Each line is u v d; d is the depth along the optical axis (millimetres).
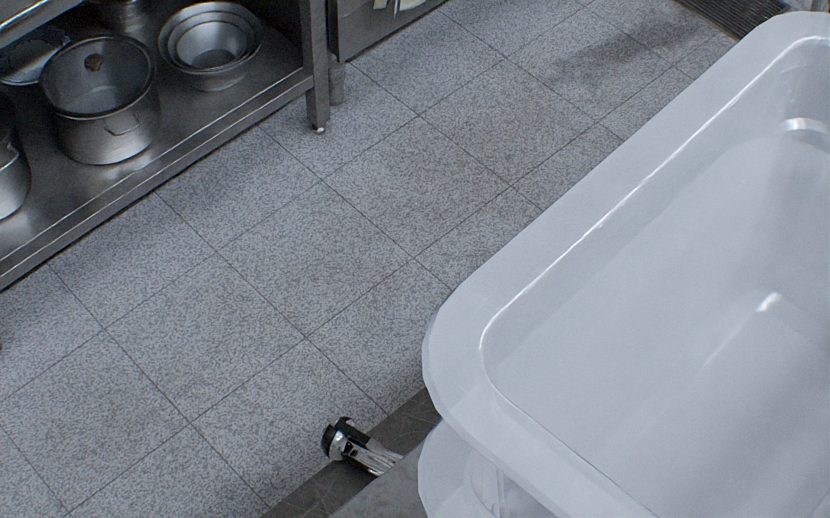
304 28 2575
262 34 2607
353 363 2433
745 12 3140
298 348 2454
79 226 2394
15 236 2369
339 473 1275
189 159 2527
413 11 2762
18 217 2400
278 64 2682
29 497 2226
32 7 1900
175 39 2636
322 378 2410
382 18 2693
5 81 2628
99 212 2415
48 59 2679
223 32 2675
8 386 2381
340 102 2881
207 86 2592
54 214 2406
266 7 2790
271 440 2320
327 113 2782
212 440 2317
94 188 2450
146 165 2491
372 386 2400
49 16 2005
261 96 2619
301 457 2298
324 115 2779
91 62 2401
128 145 2467
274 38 2737
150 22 2773
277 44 2724
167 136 2542
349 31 2636
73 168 2484
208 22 2663
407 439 1302
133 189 2451
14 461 2273
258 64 2682
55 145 2525
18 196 2389
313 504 1252
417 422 1316
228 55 2683
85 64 2400
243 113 2586
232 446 2310
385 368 2427
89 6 2653
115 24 2703
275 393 2386
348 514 505
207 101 2608
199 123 2567
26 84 2623
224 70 2528
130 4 2629
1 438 2304
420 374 2419
